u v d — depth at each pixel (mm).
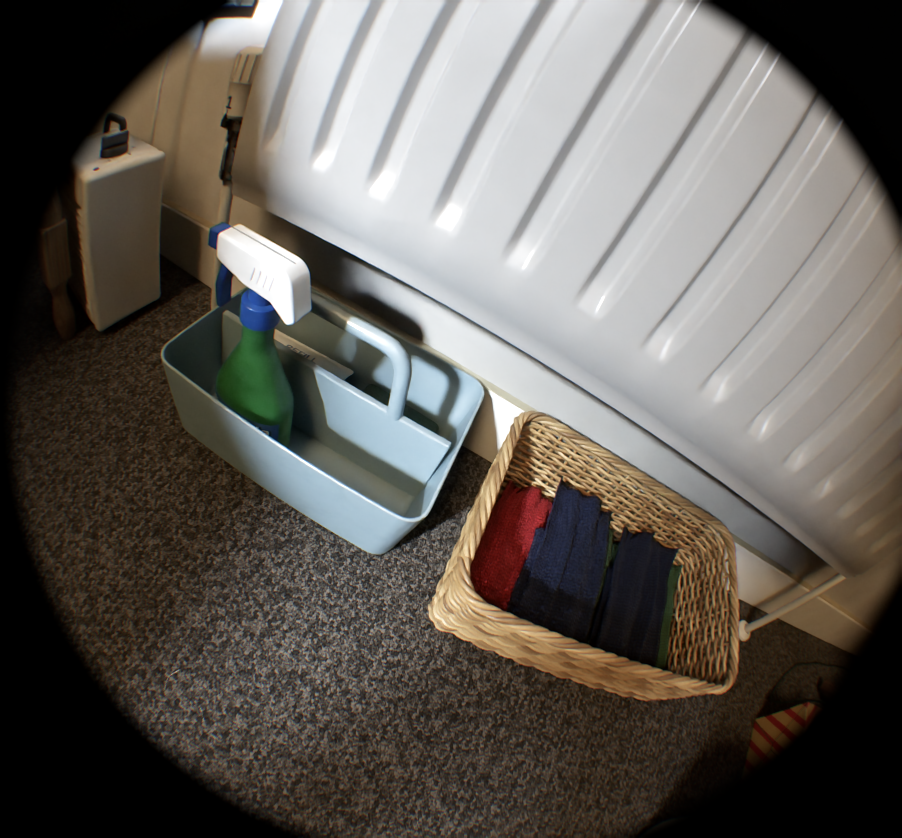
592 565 396
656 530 463
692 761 308
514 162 223
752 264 205
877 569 404
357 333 323
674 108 169
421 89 216
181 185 432
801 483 274
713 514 465
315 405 396
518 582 366
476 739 285
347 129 237
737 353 251
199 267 491
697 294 241
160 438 346
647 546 429
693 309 247
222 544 316
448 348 456
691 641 374
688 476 446
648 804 258
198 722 199
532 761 281
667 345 266
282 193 282
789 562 465
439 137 226
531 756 285
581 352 285
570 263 251
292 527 360
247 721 221
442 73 205
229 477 361
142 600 242
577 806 250
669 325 261
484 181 236
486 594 362
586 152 214
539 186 229
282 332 477
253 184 284
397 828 197
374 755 245
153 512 298
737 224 203
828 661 497
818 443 254
